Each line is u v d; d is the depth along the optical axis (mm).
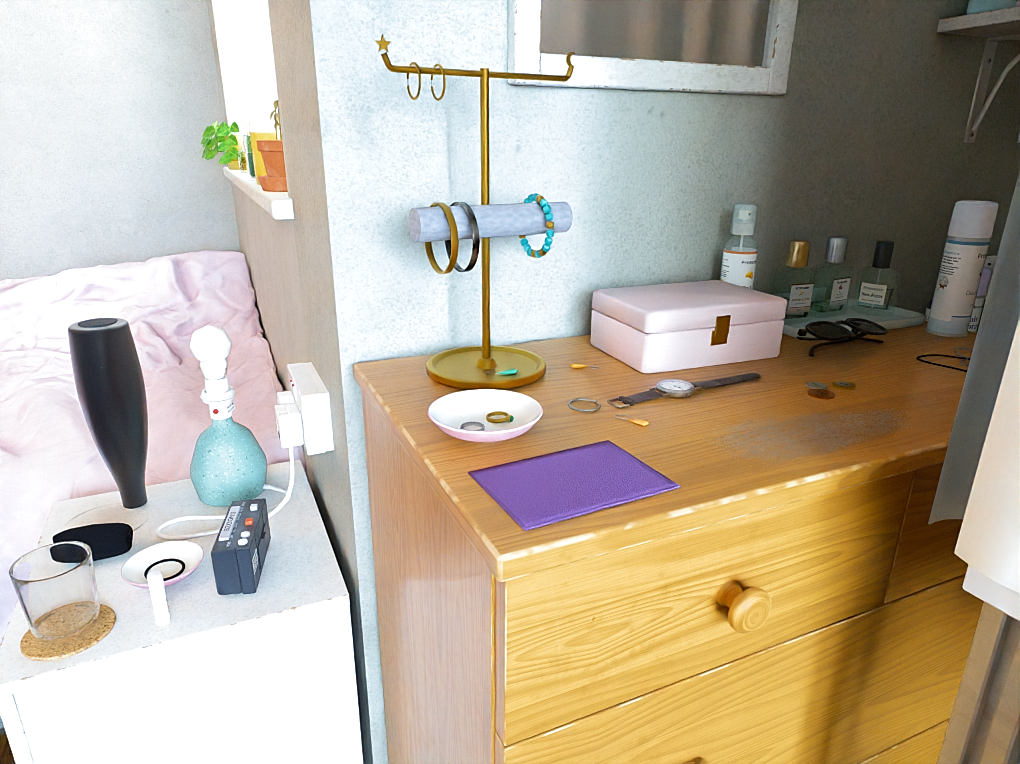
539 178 810
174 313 1872
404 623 734
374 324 782
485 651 483
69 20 2057
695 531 492
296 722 896
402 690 798
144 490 1069
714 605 528
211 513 1049
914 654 685
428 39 709
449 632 566
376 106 708
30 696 741
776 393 681
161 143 2251
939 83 1032
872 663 656
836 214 1029
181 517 1026
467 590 503
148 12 2129
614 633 490
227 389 1046
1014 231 407
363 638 913
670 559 490
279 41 871
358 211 734
